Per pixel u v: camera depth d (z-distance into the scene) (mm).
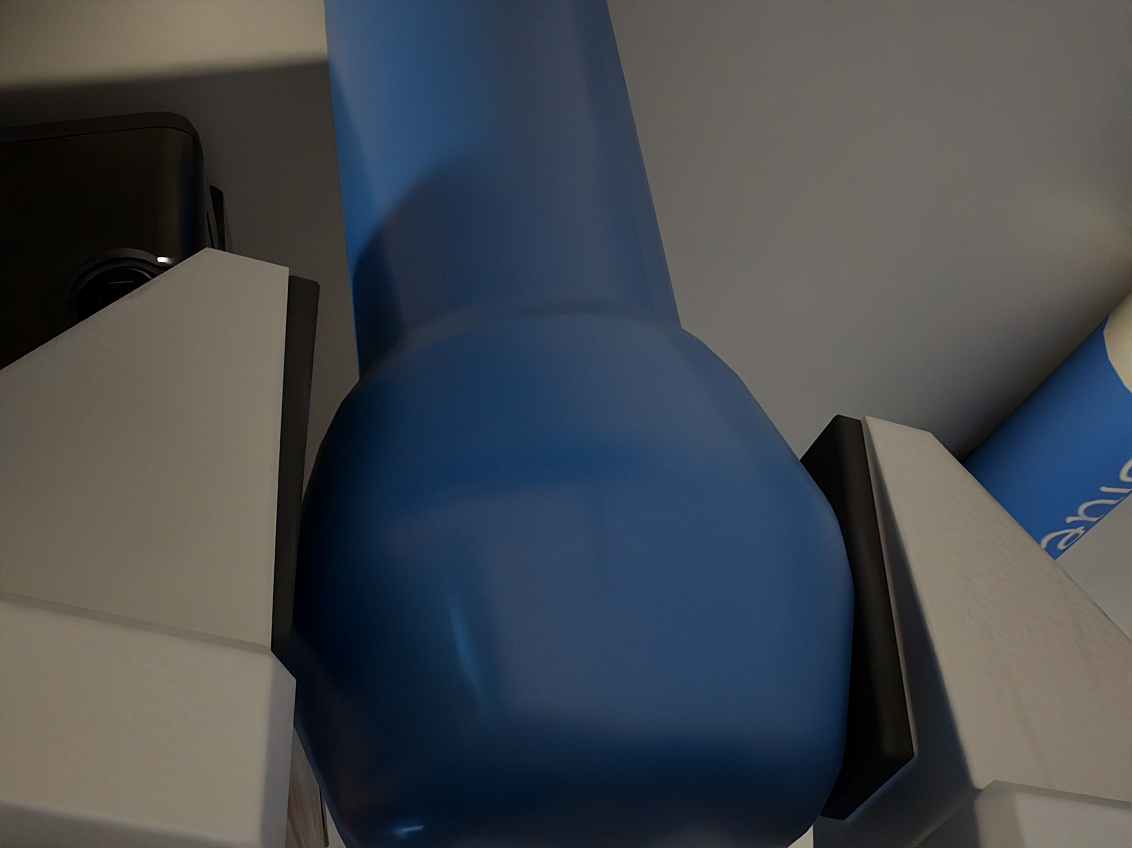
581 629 87
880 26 142
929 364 184
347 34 121
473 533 89
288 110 140
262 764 75
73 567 80
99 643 75
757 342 176
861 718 101
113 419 88
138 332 93
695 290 167
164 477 87
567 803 87
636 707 86
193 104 138
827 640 95
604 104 116
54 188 123
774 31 140
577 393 94
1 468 83
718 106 147
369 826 92
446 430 93
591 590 88
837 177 157
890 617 104
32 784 70
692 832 91
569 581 88
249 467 89
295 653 96
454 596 88
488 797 87
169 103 137
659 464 91
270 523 87
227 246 144
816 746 92
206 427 90
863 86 147
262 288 100
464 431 93
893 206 161
